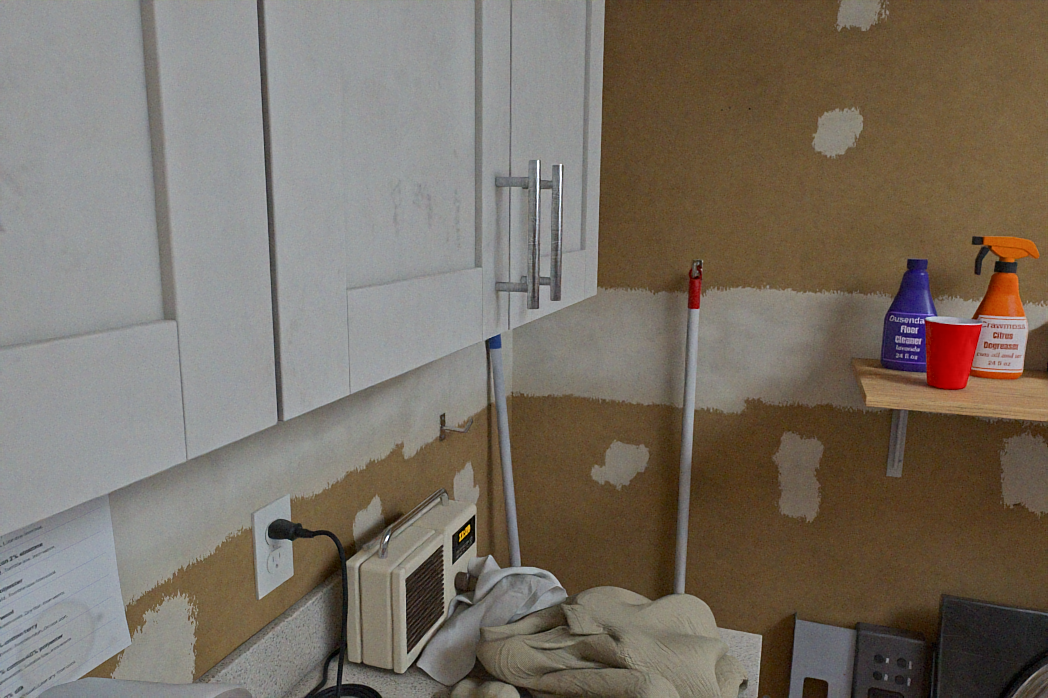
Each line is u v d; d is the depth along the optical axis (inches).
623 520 69.19
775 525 64.89
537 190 28.11
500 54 28.16
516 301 31.70
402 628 40.00
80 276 12.52
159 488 31.01
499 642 38.49
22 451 11.45
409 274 23.31
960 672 57.73
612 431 68.10
